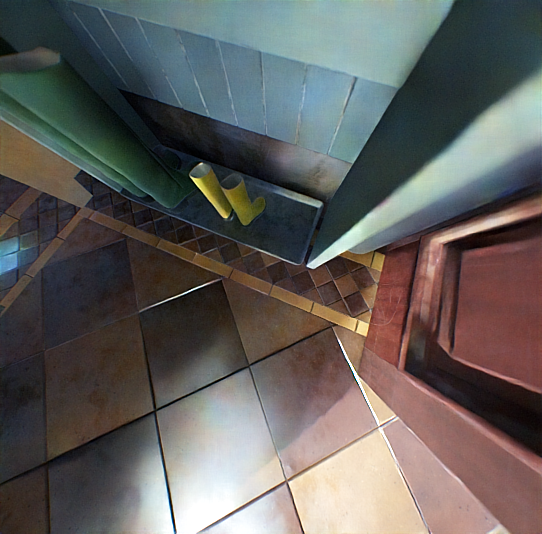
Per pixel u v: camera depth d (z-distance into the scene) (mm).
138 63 327
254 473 326
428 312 270
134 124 458
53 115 209
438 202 203
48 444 336
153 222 482
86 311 409
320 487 321
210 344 390
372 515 311
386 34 170
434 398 206
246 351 387
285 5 178
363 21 168
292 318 408
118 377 370
